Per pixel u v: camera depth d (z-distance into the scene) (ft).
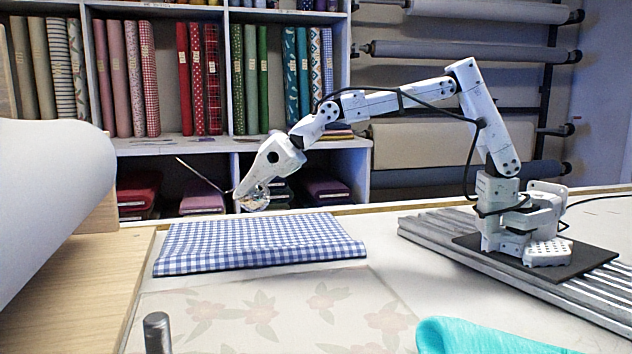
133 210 5.650
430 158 7.955
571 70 9.612
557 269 1.507
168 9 6.205
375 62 8.249
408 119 8.721
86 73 6.359
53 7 6.019
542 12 8.092
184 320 1.377
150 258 1.892
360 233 2.235
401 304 1.486
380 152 7.632
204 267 1.738
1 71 1.810
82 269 1.658
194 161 7.571
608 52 8.773
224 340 1.268
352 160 6.973
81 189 1.352
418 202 2.853
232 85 6.747
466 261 1.808
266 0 6.814
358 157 6.686
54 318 1.302
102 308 1.364
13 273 0.876
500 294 1.570
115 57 6.180
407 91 1.472
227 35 6.377
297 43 6.928
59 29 5.924
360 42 8.076
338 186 6.541
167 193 7.561
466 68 1.437
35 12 6.404
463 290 1.602
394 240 2.133
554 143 9.936
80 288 1.500
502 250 1.649
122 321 1.294
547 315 1.422
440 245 1.945
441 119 8.939
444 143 7.966
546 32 9.199
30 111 6.033
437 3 7.447
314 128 1.521
